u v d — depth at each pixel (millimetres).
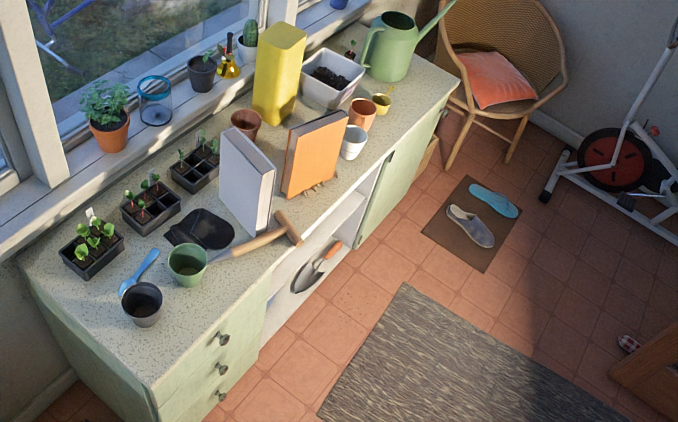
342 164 1594
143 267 1262
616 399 2122
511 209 2648
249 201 1295
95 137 1274
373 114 1604
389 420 1914
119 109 1235
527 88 2547
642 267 2604
